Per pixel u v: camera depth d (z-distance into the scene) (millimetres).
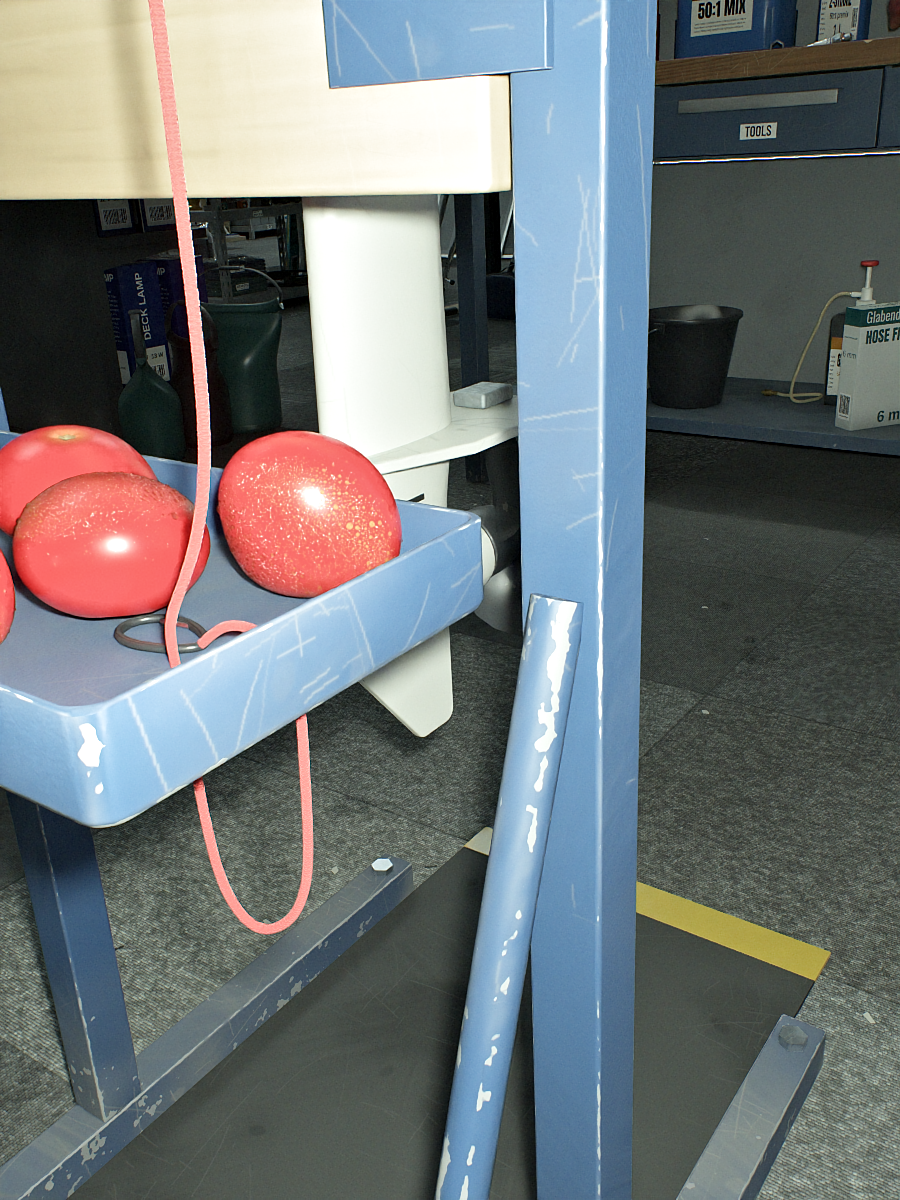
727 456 2860
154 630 443
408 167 437
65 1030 906
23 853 842
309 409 3620
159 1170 921
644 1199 875
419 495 728
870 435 2216
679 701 1638
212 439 3187
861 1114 946
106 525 411
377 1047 1032
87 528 410
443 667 817
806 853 1283
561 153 397
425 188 436
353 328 649
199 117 491
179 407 3043
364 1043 1038
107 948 886
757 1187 871
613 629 468
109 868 1319
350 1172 910
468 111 413
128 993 1121
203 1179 911
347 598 381
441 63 407
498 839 470
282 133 467
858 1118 942
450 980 1109
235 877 1290
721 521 2386
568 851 512
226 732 345
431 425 722
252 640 346
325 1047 1035
